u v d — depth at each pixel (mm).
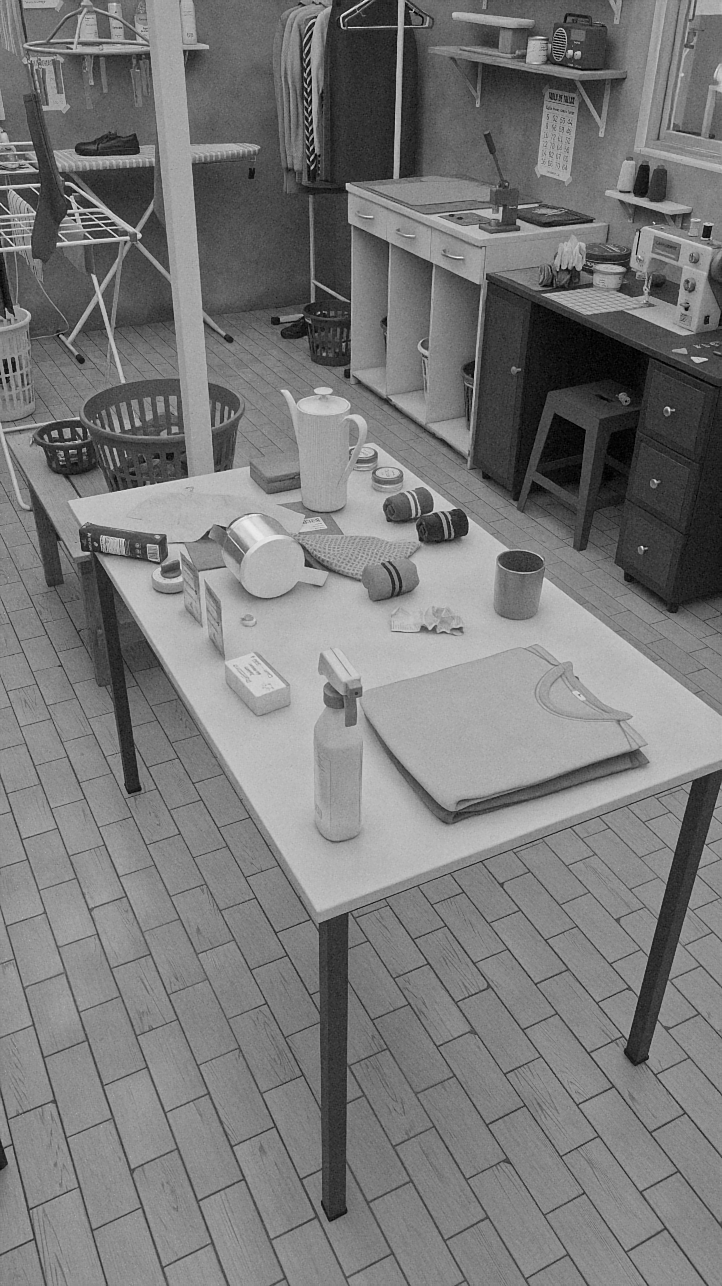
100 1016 1993
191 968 2088
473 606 1801
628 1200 1721
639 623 3170
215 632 1654
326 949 1325
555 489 3587
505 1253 1649
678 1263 1642
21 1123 1814
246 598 1811
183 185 2076
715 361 2872
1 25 3116
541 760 1413
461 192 4167
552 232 3697
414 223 3953
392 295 4303
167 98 1984
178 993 2038
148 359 5060
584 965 2109
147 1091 1866
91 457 2904
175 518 2041
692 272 3028
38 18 4620
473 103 4346
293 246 5672
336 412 1959
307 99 4587
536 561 1769
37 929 2164
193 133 5149
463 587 1853
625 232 3733
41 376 4841
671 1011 2023
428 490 2177
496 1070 1911
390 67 4515
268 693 1526
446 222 3778
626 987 2067
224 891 2256
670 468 3012
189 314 2214
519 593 1732
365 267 4555
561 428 3743
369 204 4226
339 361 5007
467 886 2279
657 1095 1876
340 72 4438
